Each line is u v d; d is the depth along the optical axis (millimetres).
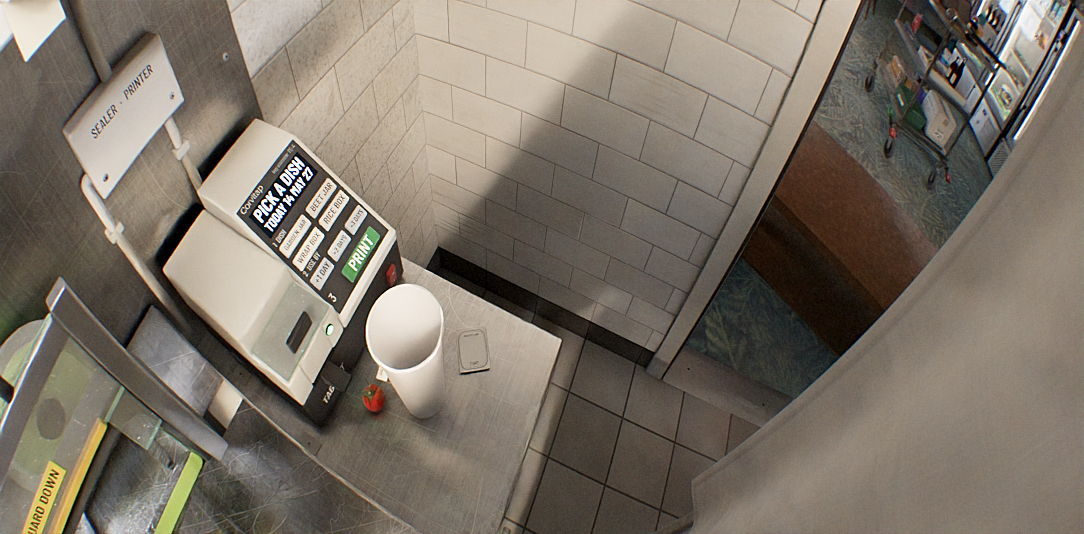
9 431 139
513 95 993
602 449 1347
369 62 852
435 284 677
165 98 394
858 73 2857
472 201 1311
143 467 368
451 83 1044
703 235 1013
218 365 575
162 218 466
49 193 281
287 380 445
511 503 1250
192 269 474
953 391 145
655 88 828
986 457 110
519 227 1297
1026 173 116
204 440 360
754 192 855
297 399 473
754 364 1521
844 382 272
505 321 655
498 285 1549
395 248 622
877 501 179
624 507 1260
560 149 1041
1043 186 104
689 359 1515
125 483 353
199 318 545
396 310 505
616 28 781
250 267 483
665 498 1276
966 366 141
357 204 588
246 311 454
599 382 1458
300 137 722
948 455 135
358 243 570
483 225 1364
